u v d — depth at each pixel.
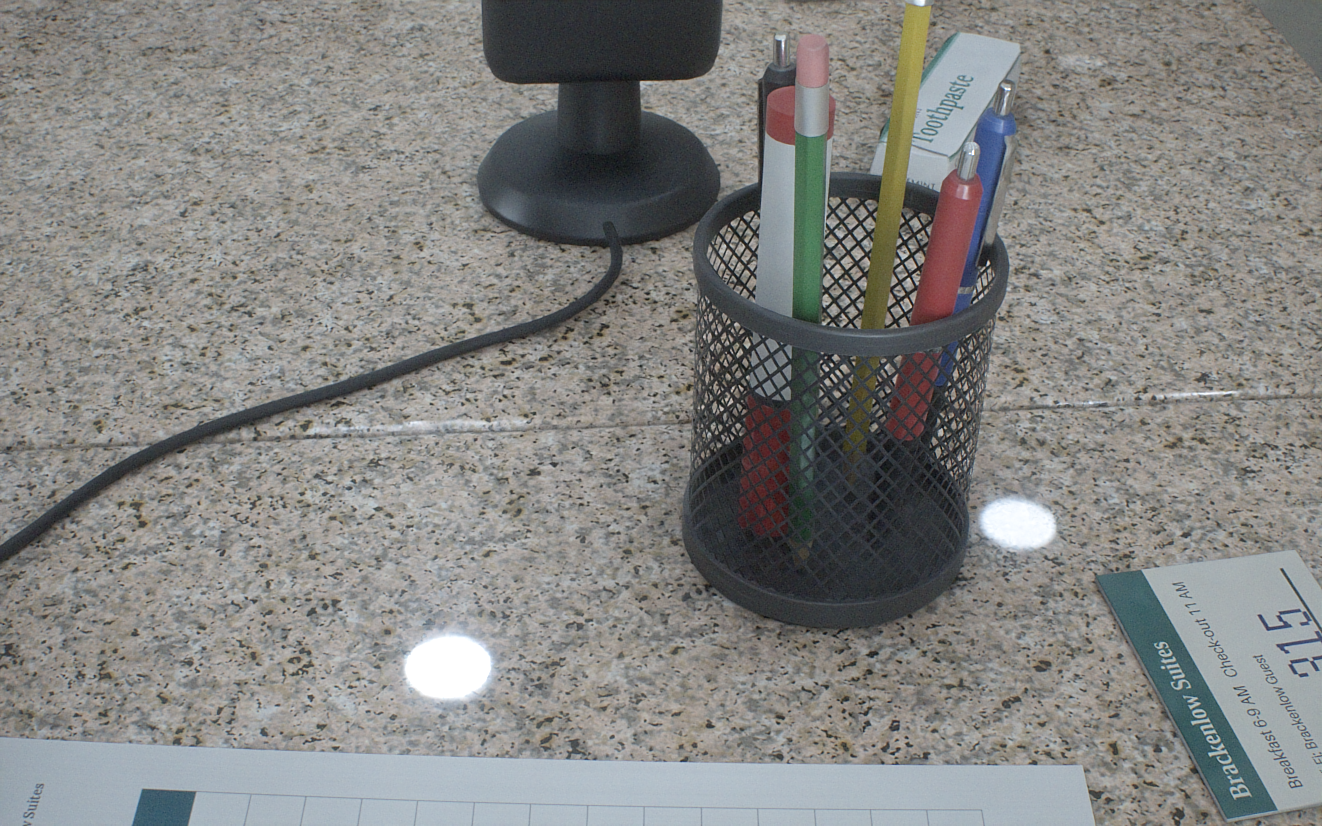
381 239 0.670
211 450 0.568
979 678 0.494
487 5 0.635
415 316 0.630
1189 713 0.480
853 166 0.721
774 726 0.478
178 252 0.661
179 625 0.504
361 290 0.642
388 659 0.495
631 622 0.509
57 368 0.601
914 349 0.455
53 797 0.449
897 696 0.488
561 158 0.680
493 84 0.773
